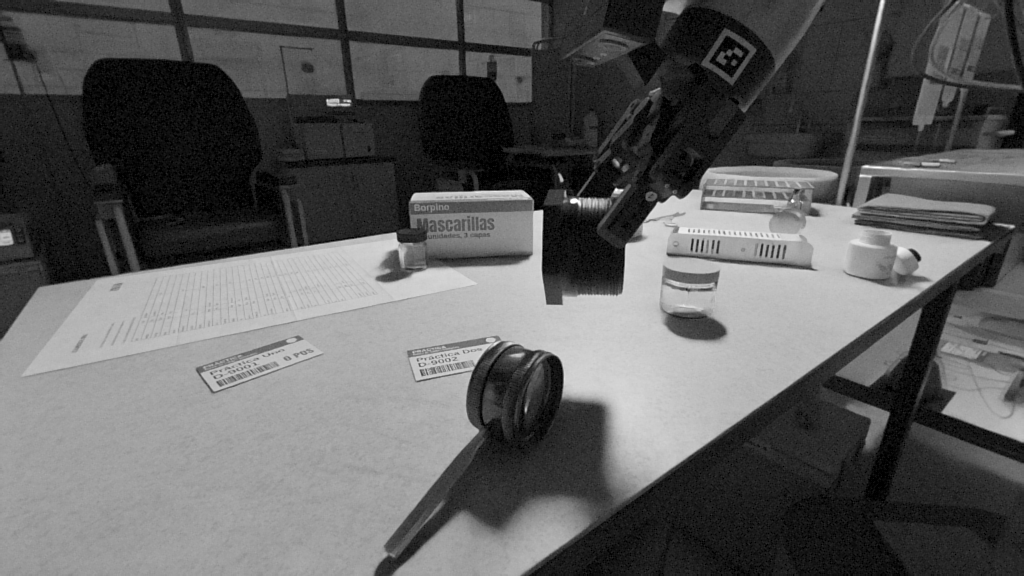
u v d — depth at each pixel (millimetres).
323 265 665
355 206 3588
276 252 741
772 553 945
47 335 454
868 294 527
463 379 364
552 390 307
